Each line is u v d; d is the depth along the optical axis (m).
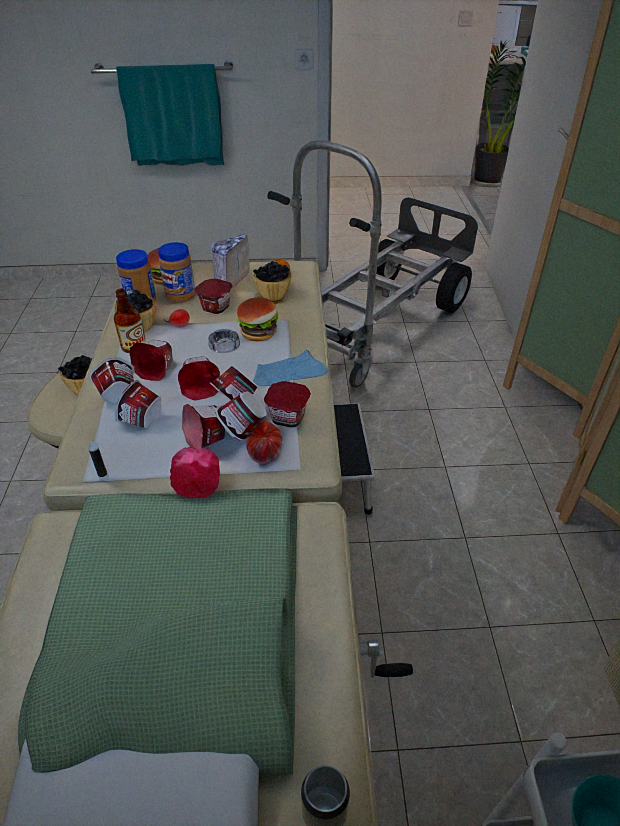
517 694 1.647
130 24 2.574
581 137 1.912
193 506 1.247
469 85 3.951
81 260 3.326
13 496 2.174
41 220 3.156
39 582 1.133
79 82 2.719
